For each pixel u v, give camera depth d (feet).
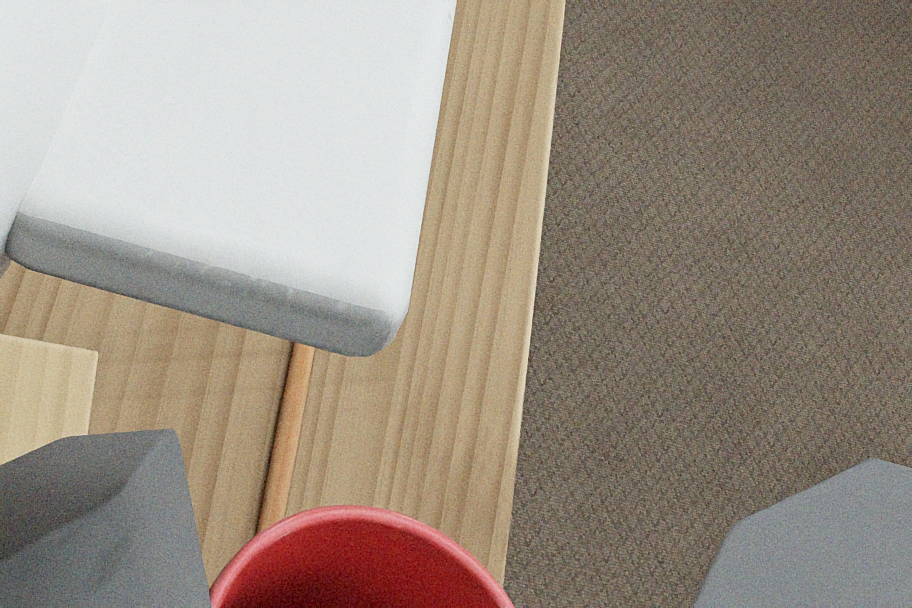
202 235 0.386
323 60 0.422
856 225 6.646
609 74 6.663
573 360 5.913
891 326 6.430
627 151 6.483
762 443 5.968
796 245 6.495
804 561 0.430
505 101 2.400
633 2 6.915
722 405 6.002
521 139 2.373
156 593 0.532
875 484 0.487
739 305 6.258
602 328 6.019
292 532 1.577
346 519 1.608
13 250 0.387
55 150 0.386
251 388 2.048
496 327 2.198
